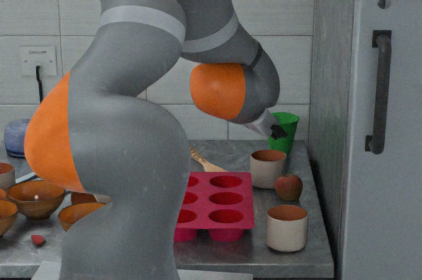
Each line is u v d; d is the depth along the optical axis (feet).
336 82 6.830
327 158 7.363
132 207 5.073
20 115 8.690
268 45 8.426
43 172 5.088
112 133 4.927
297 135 8.763
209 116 8.691
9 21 8.345
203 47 6.099
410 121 6.174
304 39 8.404
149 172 4.972
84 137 4.944
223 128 8.737
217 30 6.040
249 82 6.486
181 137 5.088
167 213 5.145
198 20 5.935
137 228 5.114
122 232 5.129
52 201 7.044
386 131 6.201
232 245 6.827
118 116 4.965
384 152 6.260
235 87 6.456
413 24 5.920
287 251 6.709
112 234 5.149
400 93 6.098
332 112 7.057
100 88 5.144
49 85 8.576
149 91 8.597
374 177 6.331
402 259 6.574
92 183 5.029
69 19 8.337
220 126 8.729
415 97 6.109
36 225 7.123
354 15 6.020
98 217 5.271
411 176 6.327
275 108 8.659
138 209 5.070
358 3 5.878
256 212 7.319
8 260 6.630
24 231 7.033
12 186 7.245
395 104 6.128
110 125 4.940
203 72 6.479
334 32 6.937
